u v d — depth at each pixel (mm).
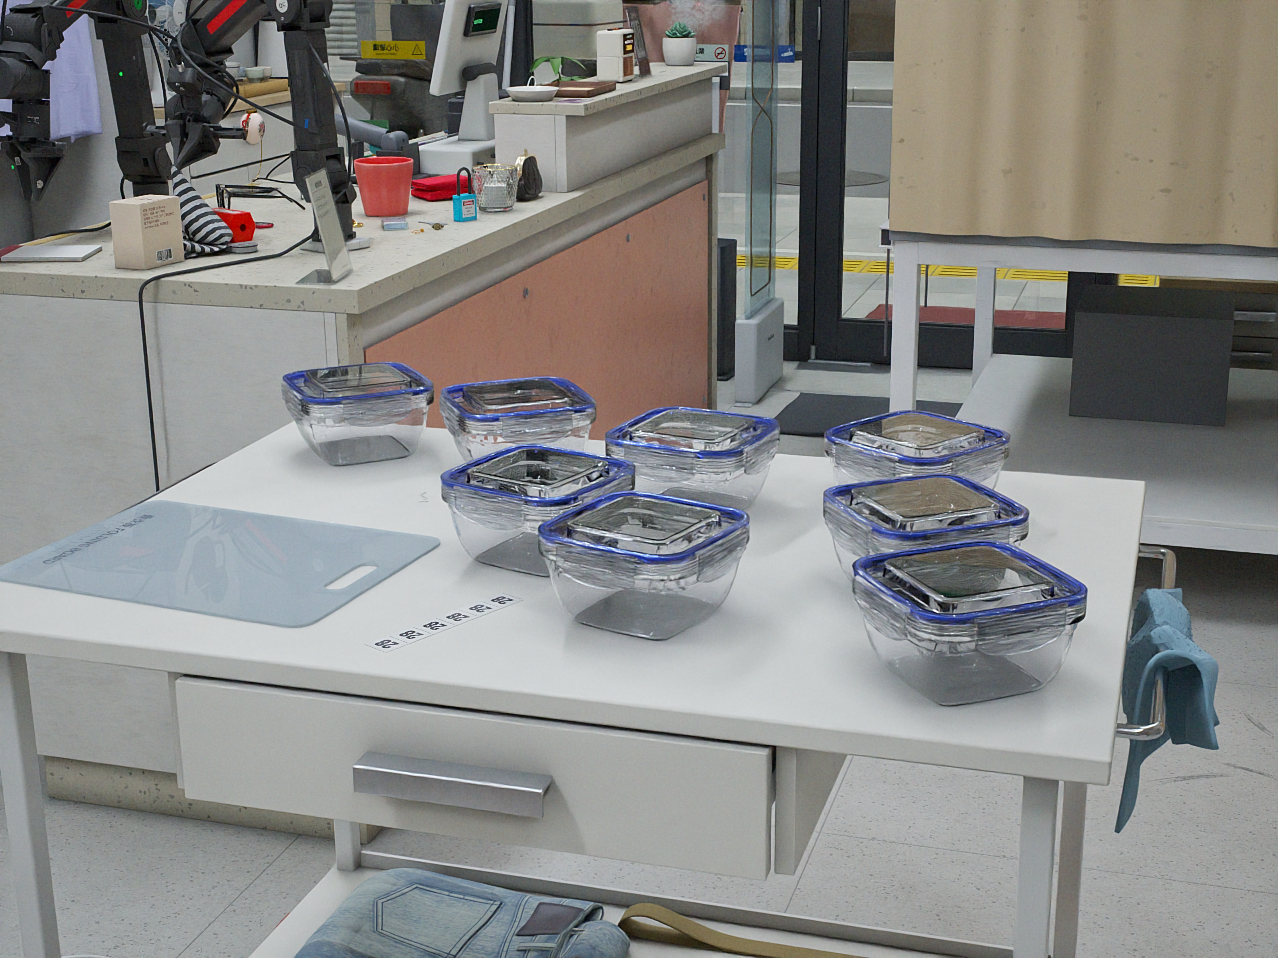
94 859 2815
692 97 4287
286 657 1468
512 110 3468
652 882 2732
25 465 2815
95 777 2976
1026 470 3969
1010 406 4500
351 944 2062
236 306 2625
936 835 2865
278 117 2771
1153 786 3021
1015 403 4528
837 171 5793
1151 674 1517
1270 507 3702
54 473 2803
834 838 2859
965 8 3455
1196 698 1527
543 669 1439
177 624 1540
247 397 2662
